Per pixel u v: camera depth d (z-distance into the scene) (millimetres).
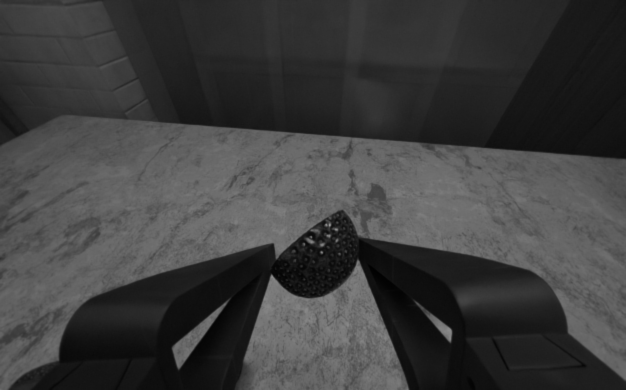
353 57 864
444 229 362
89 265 310
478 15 738
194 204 392
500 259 326
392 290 92
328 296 286
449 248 338
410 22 771
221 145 521
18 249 325
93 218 367
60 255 320
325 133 1089
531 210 394
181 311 52
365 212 385
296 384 225
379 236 351
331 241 91
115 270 306
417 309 84
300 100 998
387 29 795
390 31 798
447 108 947
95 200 395
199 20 843
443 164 483
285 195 411
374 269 102
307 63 897
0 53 741
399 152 512
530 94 876
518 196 418
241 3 795
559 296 290
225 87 999
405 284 68
